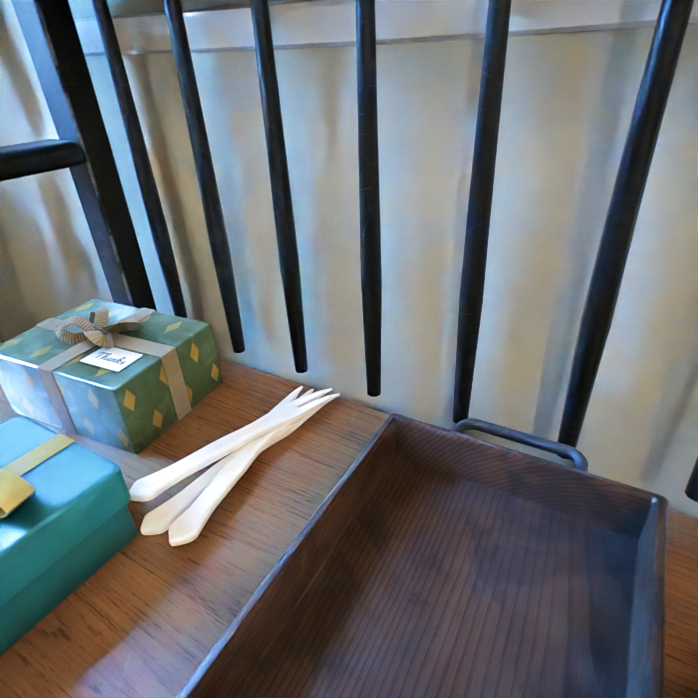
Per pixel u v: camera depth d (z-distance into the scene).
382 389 0.568
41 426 0.371
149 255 0.680
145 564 0.343
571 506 0.348
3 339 1.088
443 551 0.332
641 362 0.404
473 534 0.342
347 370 0.584
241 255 0.587
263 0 0.367
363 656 0.278
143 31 0.502
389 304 0.507
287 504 0.381
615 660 0.272
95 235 0.598
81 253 0.766
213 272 0.627
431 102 0.395
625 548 0.329
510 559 0.325
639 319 0.390
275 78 0.394
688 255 0.354
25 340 0.475
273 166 0.423
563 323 0.422
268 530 0.361
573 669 0.269
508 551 0.330
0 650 0.296
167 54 0.508
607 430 0.447
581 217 0.377
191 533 0.344
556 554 0.327
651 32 0.311
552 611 0.295
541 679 0.266
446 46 0.372
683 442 0.417
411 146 0.420
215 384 0.514
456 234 0.435
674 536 0.344
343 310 0.544
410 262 0.472
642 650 0.246
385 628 0.291
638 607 0.281
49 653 0.297
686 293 0.365
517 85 0.360
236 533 0.360
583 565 0.320
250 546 0.350
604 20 0.317
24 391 0.465
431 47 0.377
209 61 0.486
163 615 0.312
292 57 0.439
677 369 0.393
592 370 0.362
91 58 0.565
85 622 0.311
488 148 0.329
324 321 0.566
